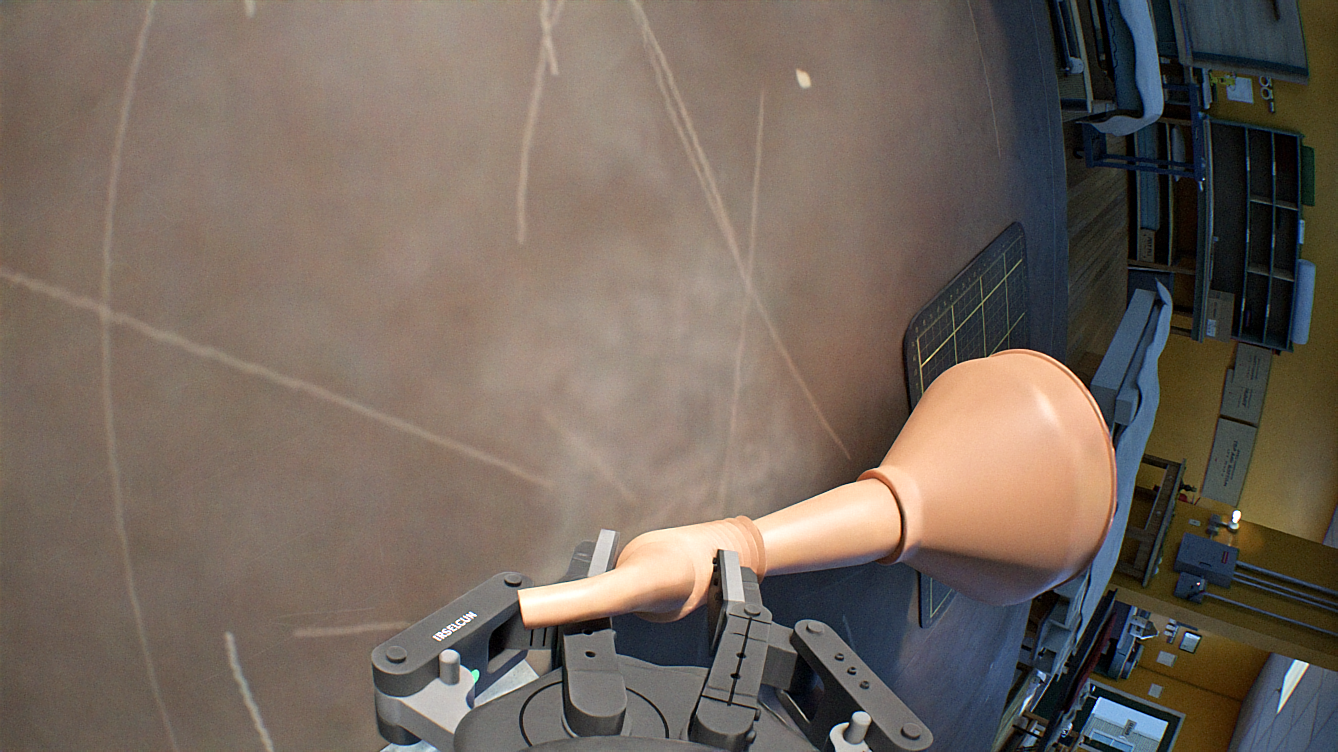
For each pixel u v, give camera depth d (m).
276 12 0.139
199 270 0.143
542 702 0.125
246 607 0.165
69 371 0.118
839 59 0.295
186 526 0.150
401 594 0.203
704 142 0.251
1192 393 4.774
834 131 0.301
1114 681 5.996
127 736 0.131
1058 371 0.308
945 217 0.388
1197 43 2.166
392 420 0.192
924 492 0.292
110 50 0.106
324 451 0.178
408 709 0.121
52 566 0.115
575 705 0.115
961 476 0.288
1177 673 5.505
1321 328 3.320
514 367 0.217
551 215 0.215
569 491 0.242
